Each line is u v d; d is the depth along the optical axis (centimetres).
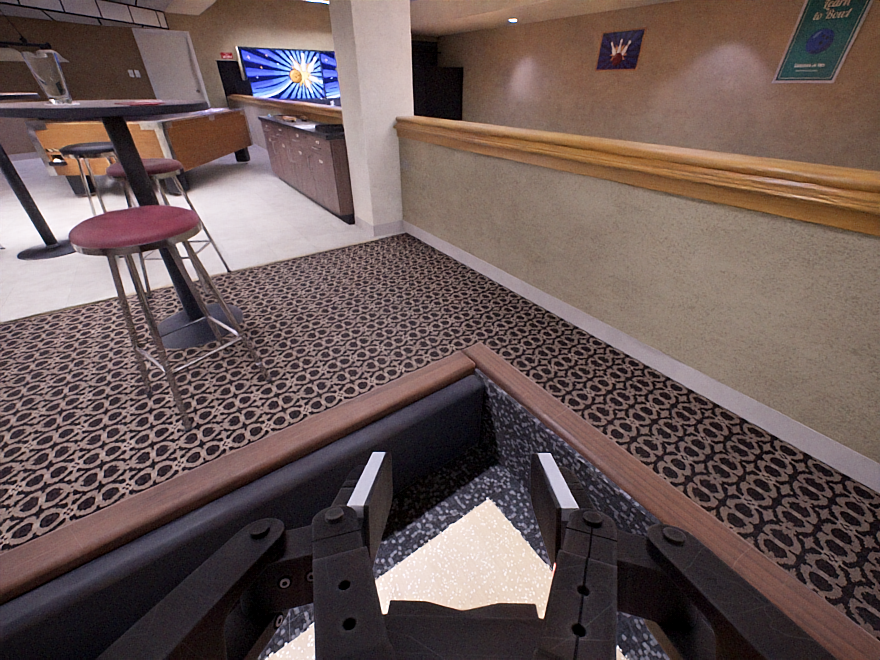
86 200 411.2
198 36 746.2
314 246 298.3
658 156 141.4
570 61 732.9
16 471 125.2
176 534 33.3
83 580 30.2
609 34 658.9
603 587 7.3
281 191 448.6
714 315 143.9
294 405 151.3
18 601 28.9
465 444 54.5
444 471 53.3
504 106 901.1
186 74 767.5
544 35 760.6
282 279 248.1
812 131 493.4
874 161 458.2
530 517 47.7
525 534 45.9
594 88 710.7
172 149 395.9
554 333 195.7
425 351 182.1
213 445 134.5
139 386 160.4
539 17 716.6
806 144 501.6
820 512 114.3
